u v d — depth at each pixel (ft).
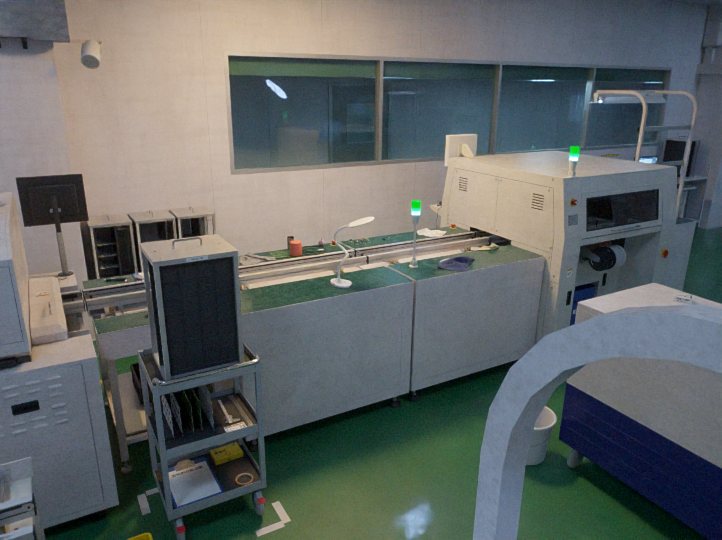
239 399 9.722
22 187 11.180
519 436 1.395
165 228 15.748
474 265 12.709
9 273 7.567
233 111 22.946
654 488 8.995
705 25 26.862
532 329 13.978
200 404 9.469
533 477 10.354
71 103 14.814
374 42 18.618
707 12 26.669
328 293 10.922
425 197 21.429
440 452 11.028
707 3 25.941
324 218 19.514
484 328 13.107
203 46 16.035
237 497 9.774
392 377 12.102
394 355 11.956
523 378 1.301
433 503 9.685
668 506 8.824
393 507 9.583
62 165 14.098
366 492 9.927
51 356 8.321
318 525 9.175
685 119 28.117
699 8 26.301
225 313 8.287
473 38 20.513
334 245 14.142
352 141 25.928
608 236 13.739
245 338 10.082
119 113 15.443
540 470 10.544
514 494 1.472
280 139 24.267
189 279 7.874
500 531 1.487
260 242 18.574
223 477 9.408
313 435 11.515
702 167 28.259
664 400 8.614
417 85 26.912
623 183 13.751
